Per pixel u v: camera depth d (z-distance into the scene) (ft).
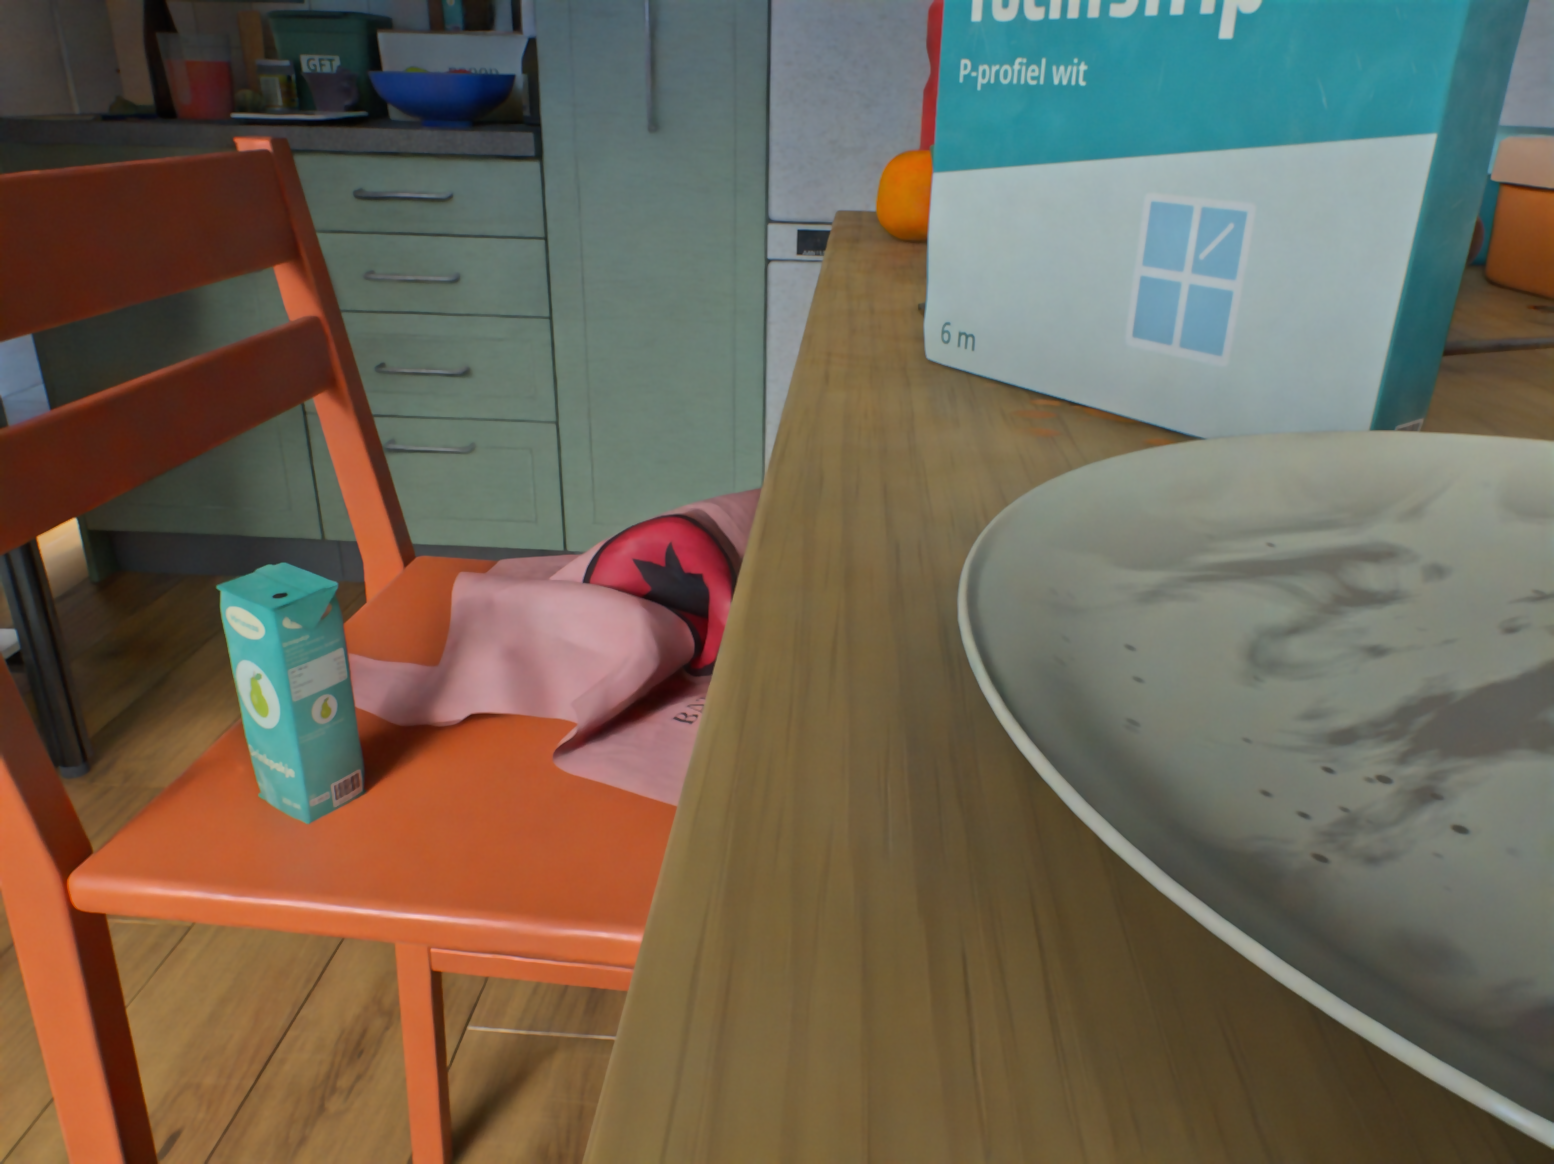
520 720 2.178
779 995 0.372
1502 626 0.594
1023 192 1.051
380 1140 3.852
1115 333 1.004
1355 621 0.595
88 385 7.363
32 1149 3.793
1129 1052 0.353
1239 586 0.614
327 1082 4.068
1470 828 0.430
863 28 6.019
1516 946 0.363
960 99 1.089
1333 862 0.394
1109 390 1.023
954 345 1.168
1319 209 0.835
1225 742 0.468
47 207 1.850
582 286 6.892
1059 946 0.396
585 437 7.276
